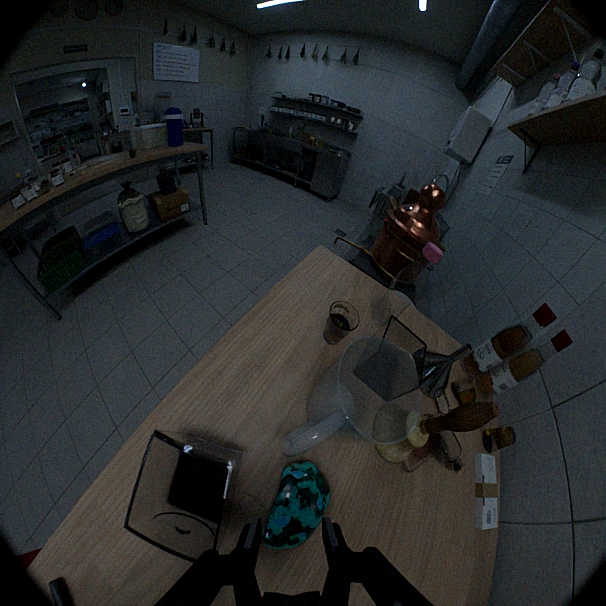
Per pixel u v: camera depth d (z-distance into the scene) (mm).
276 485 142
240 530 102
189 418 158
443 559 86
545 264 249
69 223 1171
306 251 1970
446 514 129
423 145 2201
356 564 50
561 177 187
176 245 1496
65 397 430
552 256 227
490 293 468
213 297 1263
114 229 937
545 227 260
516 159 426
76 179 466
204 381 190
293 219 2409
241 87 2792
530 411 180
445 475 169
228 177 3051
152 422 138
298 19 1393
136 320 934
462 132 875
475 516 119
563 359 146
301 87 2510
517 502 102
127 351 793
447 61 1167
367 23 1174
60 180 377
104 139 1983
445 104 1611
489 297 467
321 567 90
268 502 128
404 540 111
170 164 2519
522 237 361
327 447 181
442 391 246
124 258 1197
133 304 990
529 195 340
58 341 552
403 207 625
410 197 883
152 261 1287
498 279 445
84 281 894
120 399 622
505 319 359
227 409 179
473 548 85
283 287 328
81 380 543
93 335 727
